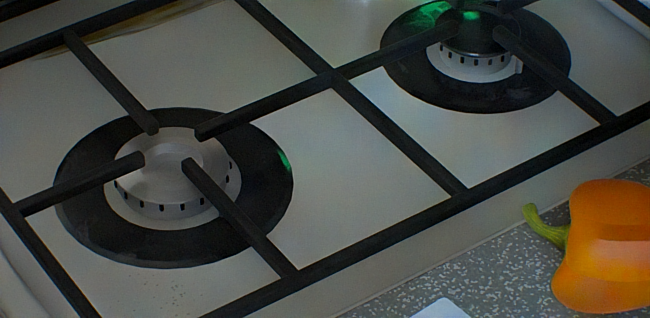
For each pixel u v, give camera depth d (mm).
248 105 1128
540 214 1043
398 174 1133
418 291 988
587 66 1230
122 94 1137
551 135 1166
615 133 1116
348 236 1084
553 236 972
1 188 1061
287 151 1152
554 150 1092
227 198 1054
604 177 1118
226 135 1162
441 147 1155
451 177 1070
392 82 1213
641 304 952
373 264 1064
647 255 926
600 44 1252
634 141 1161
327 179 1129
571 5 1292
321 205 1108
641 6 1224
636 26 1256
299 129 1170
